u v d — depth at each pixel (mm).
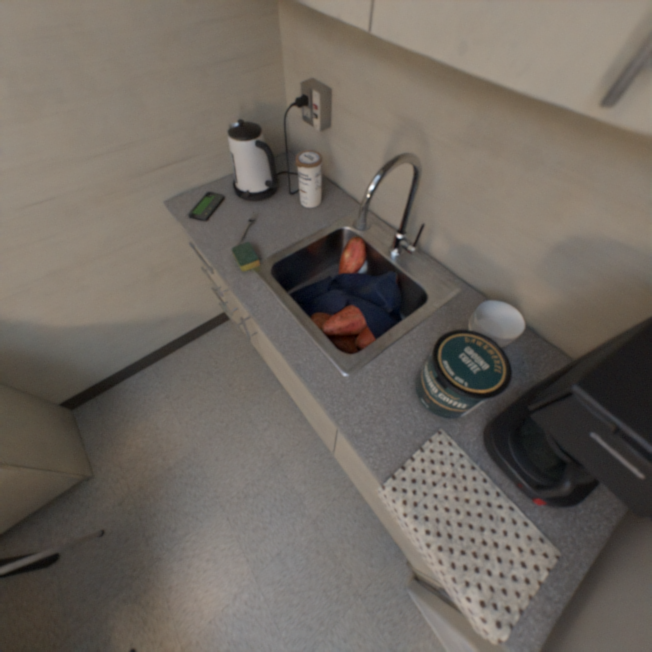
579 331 794
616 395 428
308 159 1049
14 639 1237
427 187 925
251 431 1607
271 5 1030
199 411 1666
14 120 857
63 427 1518
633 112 311
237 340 1901
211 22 964
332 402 767
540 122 635
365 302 986
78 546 1368
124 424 1634
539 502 636
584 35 311
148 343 1687
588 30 308
